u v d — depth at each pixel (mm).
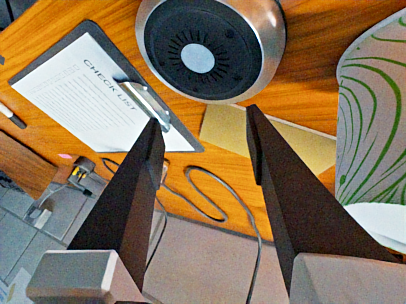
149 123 130
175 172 506
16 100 562
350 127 147
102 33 266
